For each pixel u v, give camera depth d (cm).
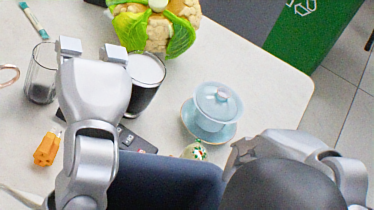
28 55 145.2
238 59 159.3
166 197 122.5
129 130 135.8
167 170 118.8
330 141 258.0
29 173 127.3
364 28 307.2
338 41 296.6
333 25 247.7
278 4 182.7
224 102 137.5
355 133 263.9
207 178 120.0
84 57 148.5
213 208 118.1
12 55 144.2
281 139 91.2
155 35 145.0
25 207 122.7
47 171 128.5
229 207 63.4
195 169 119.3
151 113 143.1
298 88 158.1
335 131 261.9
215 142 140.2
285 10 257.0
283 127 149.3
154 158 117.9
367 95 279.4
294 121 151.2
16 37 147.6
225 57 158.7
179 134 141.3
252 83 155.5
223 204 65.0
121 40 150.1
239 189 63.4
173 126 142.3
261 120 149.1
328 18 247.5
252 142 95.1
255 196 61.3
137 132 139.2
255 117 149.2
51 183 127.1
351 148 258.4
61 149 132.3
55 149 128.5
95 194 84.2
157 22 144.2
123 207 124.0
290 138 91.3
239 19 188.7
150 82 133.8
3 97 136.8
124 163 117.4
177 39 144.8
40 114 136.4
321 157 88.8
